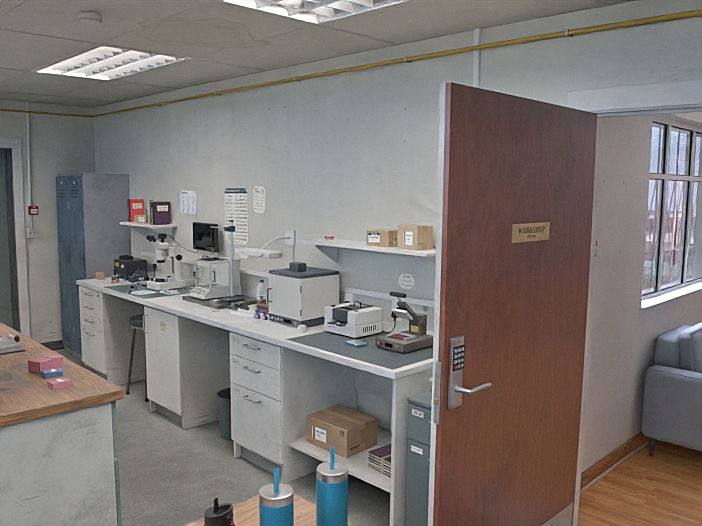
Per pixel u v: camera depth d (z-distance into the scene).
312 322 3.811
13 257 6.160
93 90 5.347
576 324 2.802
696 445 3.763
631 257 3.784
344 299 4.020
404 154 3.579
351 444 3.421
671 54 2.528
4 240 6.185
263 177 4.524
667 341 3.970
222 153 4.872
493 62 3.124
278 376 3.549
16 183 6.038
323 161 4.063
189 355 4.396
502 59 3.087
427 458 2.865
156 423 4.520
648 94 2.592
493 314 2.311
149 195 5.766
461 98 2.058
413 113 3.510
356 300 3.938
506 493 2.507
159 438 4.251
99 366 5.348
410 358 3.139
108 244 5.943
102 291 5.146
